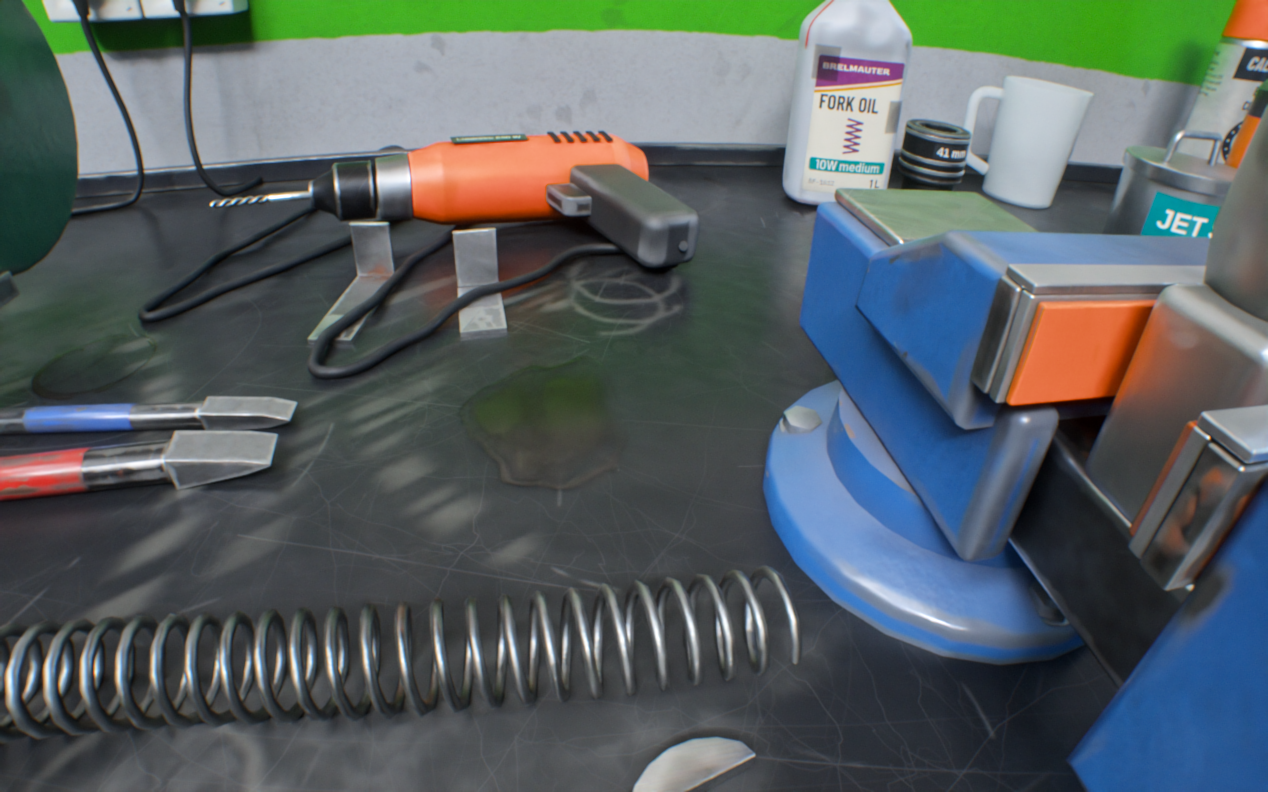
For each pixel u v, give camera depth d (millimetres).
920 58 723
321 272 470
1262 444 101
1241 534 106
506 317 422
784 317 437
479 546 266
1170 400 144
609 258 503
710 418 343
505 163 501
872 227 270
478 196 500
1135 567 160
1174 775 119
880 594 234
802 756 198
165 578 240
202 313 416
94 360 365
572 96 689
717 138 738
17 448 296
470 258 440
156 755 184
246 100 629
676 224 455
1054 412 182
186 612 228
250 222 553
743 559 266
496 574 255
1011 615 223
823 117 577
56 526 257
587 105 697
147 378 352
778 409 352
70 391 338
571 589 214
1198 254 190
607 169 517
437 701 209
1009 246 180
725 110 723
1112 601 168
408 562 257
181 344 383
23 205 364
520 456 312
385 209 489
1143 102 792
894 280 217
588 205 501
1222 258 137
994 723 206
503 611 202
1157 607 153
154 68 594
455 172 489
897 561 241
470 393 353
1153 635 154
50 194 388
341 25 611
